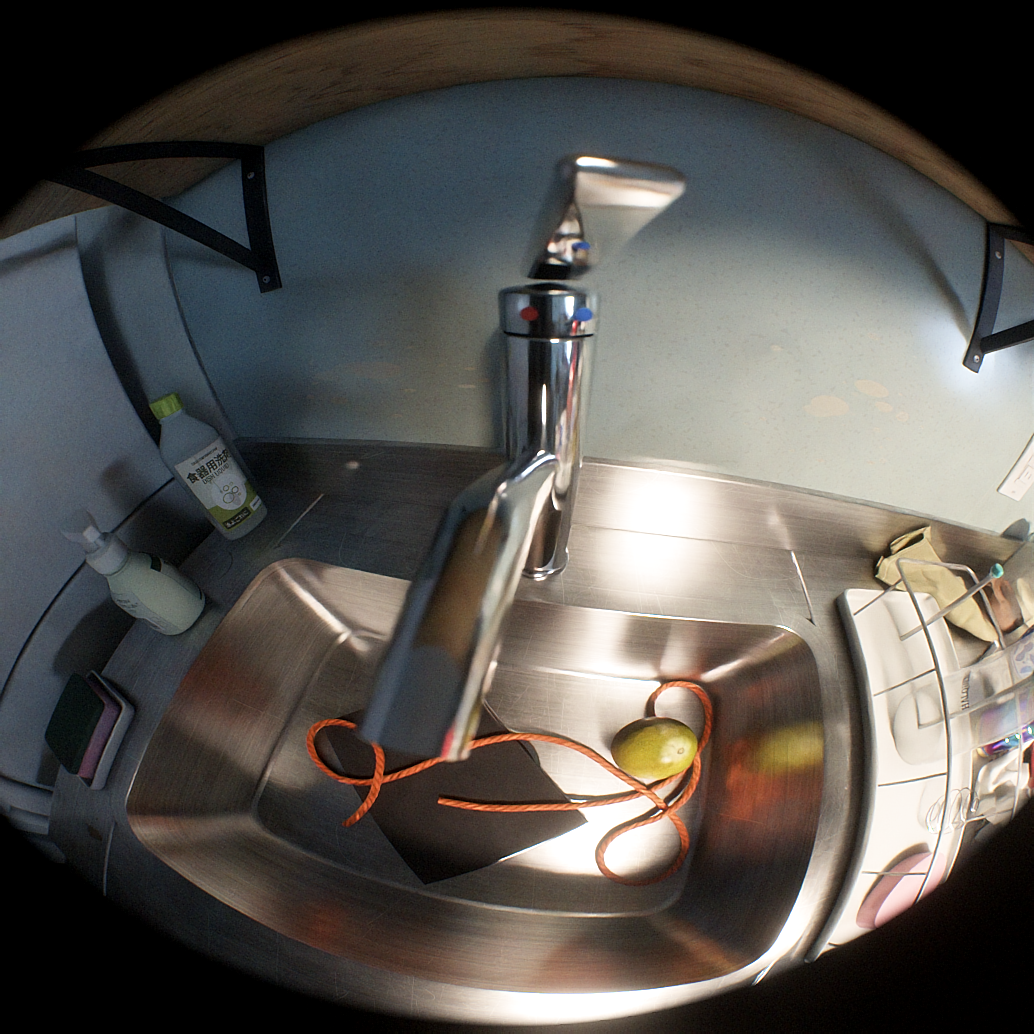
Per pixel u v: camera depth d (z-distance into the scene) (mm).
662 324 172
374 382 246
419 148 96
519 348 135
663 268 143
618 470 254
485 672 67
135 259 141
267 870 104
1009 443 106
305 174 106
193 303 193
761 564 266
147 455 261
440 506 331
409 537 304
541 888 151
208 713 194
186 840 89
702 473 244
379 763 249
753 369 176
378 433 287
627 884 143
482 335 202
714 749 255
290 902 69
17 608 109
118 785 85
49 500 153
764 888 65
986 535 171
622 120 66
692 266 137
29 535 132
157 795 107
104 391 188
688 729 237
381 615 339
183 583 215
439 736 54
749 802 160
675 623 236
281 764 247
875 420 167
